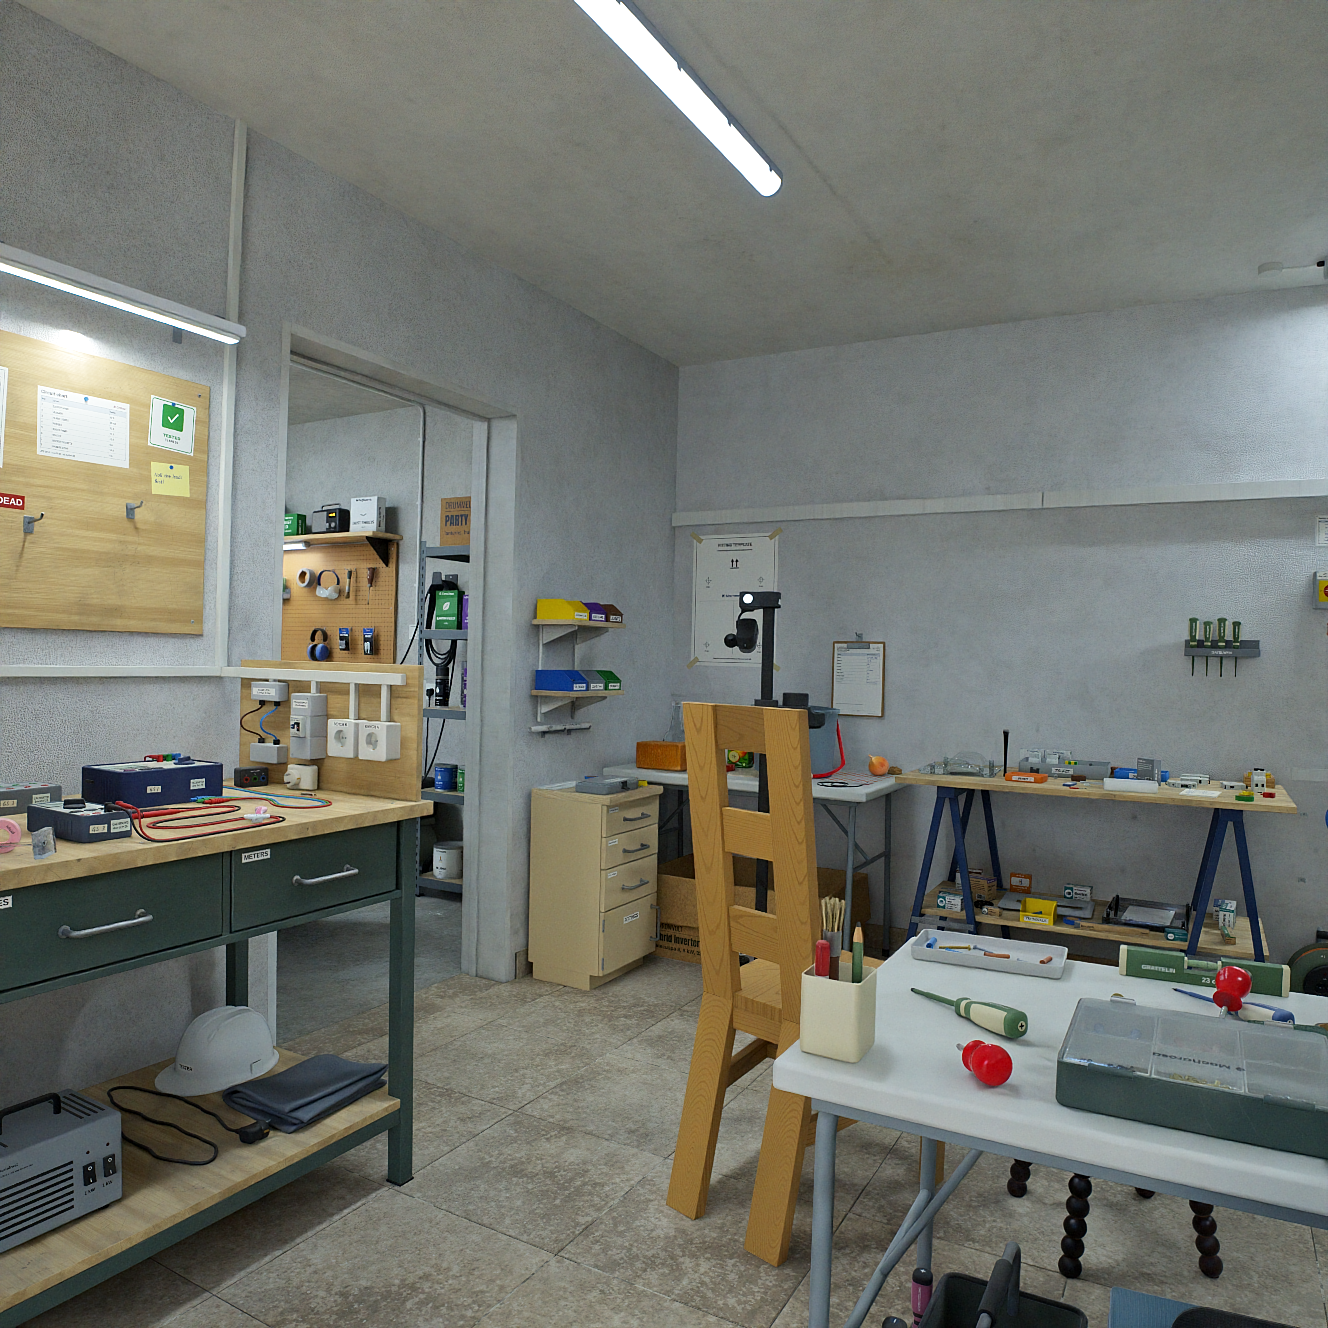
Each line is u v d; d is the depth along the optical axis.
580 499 3.846
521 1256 1.877
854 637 4.100
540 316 3.587
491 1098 2.568
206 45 2.117
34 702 2.048
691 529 4.486
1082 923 3.119
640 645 4.277
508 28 2.059
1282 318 3.330
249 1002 2.543
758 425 4.324
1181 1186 0.942
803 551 4.216
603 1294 1.767
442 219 3.011
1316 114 2.253
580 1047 2.930
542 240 3.157
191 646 2.378
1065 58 2.099
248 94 2.316
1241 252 3.053
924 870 3.327
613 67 2.197
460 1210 2.031
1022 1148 1.018
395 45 2.122
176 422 2.311
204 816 1.858
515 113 2.399
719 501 4.417
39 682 2.057
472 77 2.244
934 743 3.931
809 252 3.201
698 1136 2.061
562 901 3.490
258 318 2.519
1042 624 3.729
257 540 2.540
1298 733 3.303
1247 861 2.847
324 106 2.371
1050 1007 1.318
